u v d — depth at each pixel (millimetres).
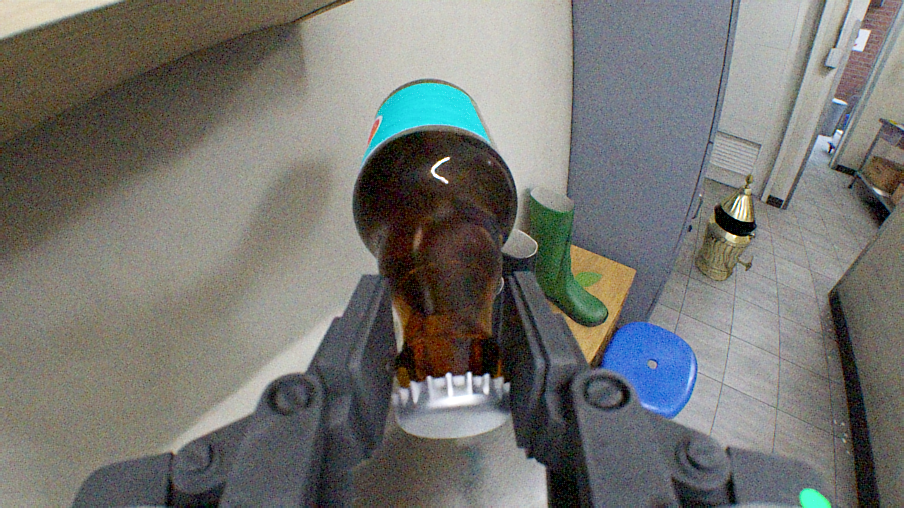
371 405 63
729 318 1223
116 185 204
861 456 537
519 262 642
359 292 78
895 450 434
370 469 388
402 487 365
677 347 733
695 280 1456
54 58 59
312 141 360
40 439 168
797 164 1551
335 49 331
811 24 1075
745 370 1000
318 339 474
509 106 645
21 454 152
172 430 305
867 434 554
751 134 1773
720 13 462
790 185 1659
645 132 775
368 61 371
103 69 106
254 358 391
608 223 1030
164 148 231
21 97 70
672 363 704
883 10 1828
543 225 792
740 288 1340
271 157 327
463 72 507
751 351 1056
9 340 144
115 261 220
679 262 1579
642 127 774
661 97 687
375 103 406
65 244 176
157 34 101
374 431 63
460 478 369
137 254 238
